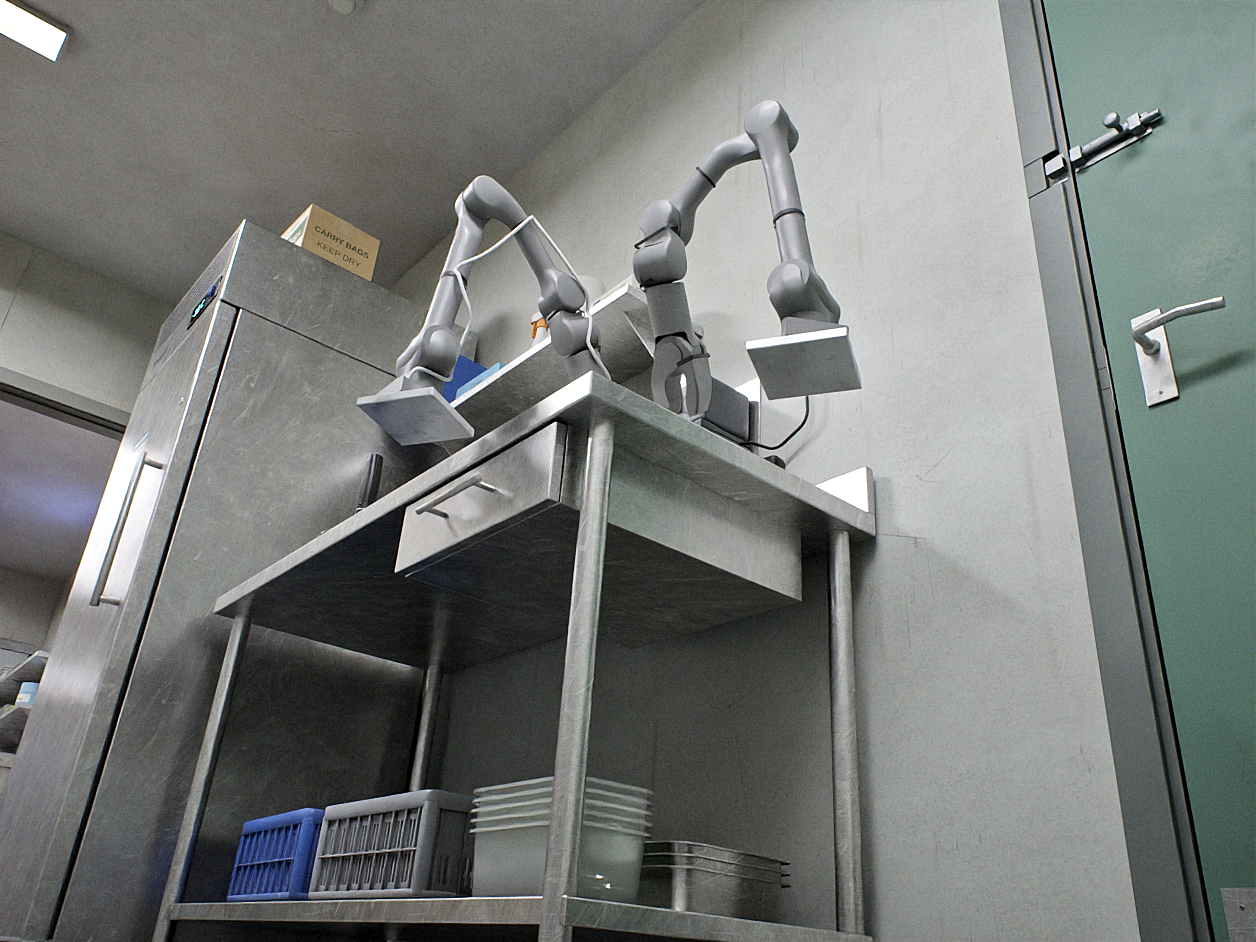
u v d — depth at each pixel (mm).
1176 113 1562
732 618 1765
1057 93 1761
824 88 2316
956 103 1956
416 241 3990
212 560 2488
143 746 2257
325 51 3183
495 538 1512
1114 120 1584
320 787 2490
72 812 2129
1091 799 1304
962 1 2046
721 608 1723
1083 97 1716
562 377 2545
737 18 2747
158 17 3110
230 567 2512
